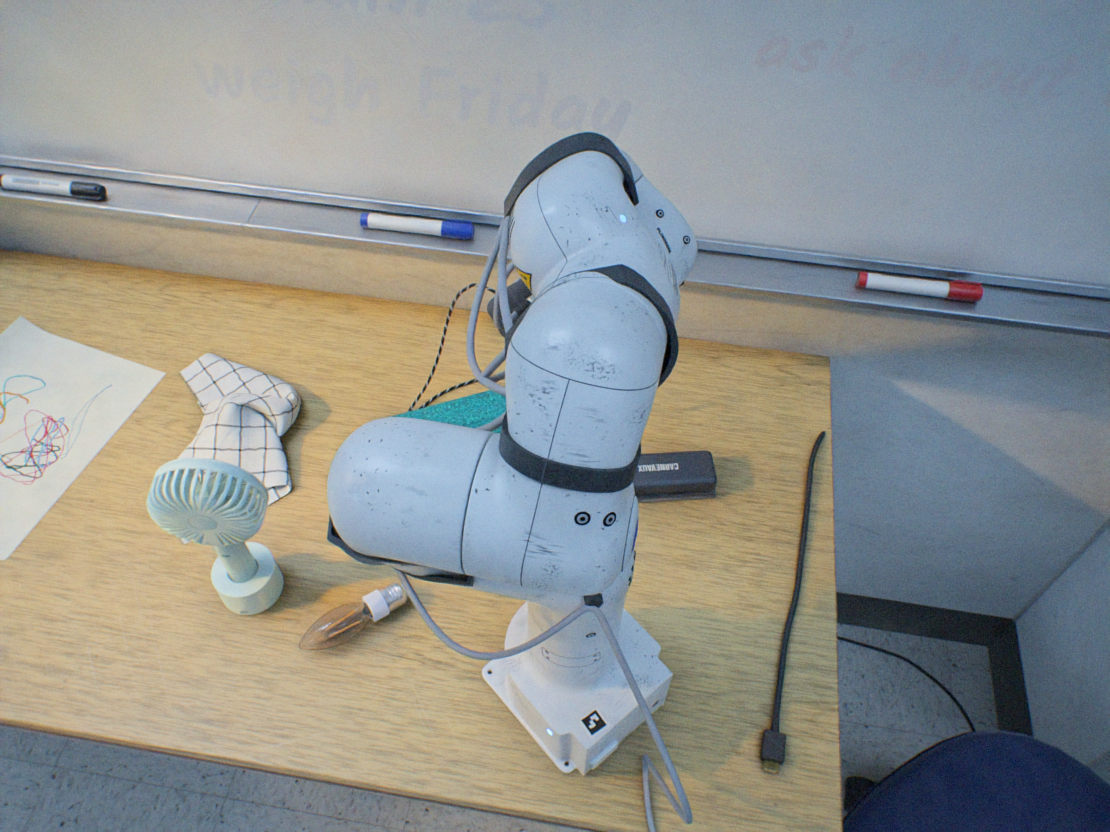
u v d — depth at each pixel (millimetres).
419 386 1106
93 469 1027
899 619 1684
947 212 956
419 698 871
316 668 888
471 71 917
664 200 631
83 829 1484
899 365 1166
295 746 842
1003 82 835
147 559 958
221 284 1208
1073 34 791
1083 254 969
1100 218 931
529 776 829
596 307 437
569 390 426
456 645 645
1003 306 999
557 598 666
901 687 1645
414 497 468
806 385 1114
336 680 881
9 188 1092
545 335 431
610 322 431
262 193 1086
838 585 1629
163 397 1091
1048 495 1326
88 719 855
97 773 1538
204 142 1047
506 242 586
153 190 1101
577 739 775
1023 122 863
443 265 1159
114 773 1538
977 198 936
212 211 1079
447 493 466
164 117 1028
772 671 892
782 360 1138
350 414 1078
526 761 837
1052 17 783
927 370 1165
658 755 841
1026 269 997
